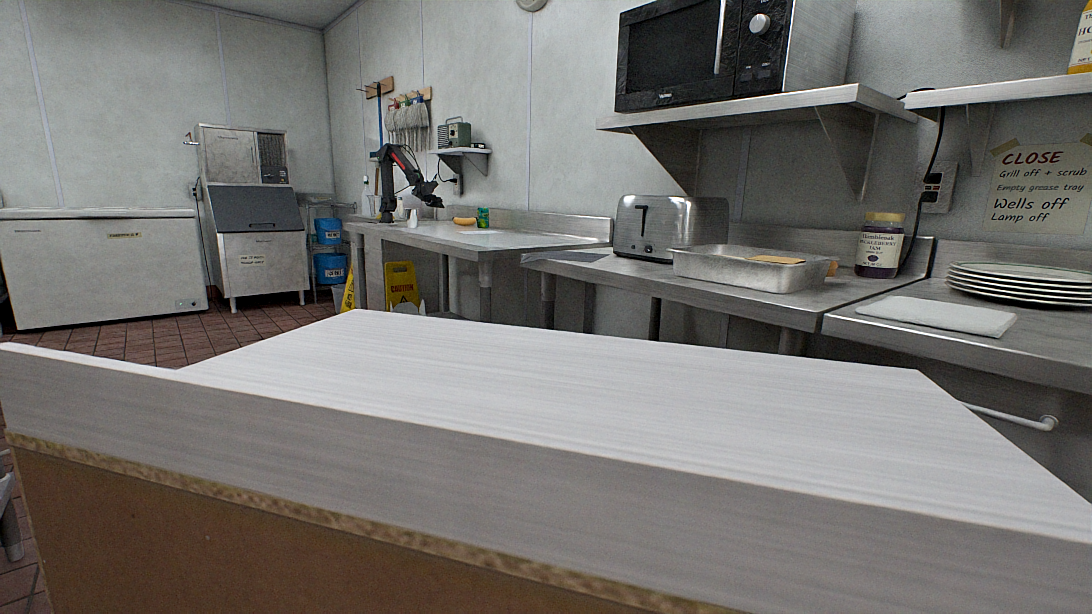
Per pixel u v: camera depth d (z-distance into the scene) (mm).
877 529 238
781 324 904
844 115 1206
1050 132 1088
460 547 315
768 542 255
